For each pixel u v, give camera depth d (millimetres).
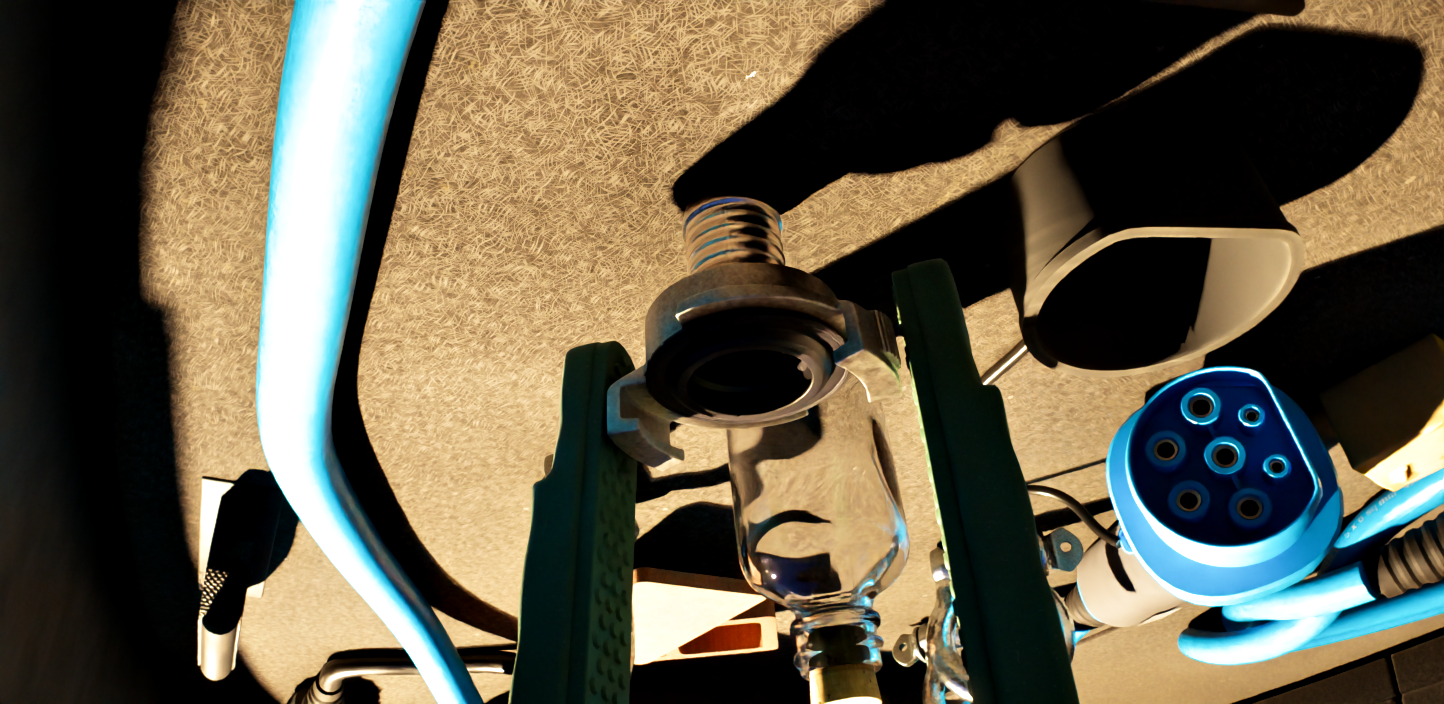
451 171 187
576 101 175
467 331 235
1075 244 177
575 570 160
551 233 206
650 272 221
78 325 227
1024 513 138
